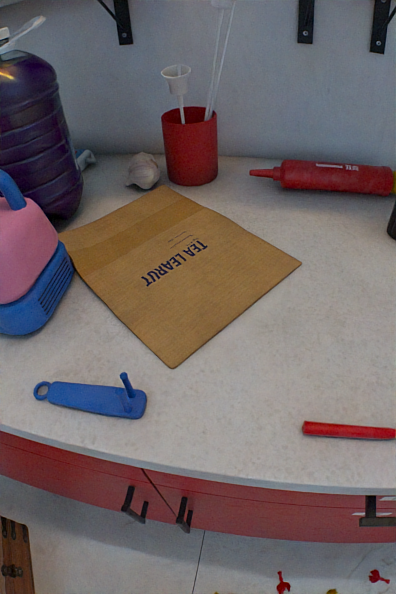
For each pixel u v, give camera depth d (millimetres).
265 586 761
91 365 355
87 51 547
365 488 257
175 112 562
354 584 731
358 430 281
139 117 634
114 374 347
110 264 452
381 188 521
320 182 531
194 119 579
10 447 499
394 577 724
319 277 424
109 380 342
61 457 449
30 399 330
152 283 425
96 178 628
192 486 417
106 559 828
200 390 331
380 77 491
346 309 387
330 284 415
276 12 454
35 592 746
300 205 532
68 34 524
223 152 659
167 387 335
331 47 477
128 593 760
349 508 408
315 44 480
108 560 826
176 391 331
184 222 505
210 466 281
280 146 628
